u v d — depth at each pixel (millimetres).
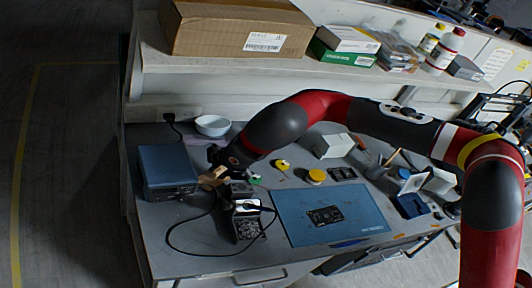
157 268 736
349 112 735
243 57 710
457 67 945
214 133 1041
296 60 763
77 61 2397
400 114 688
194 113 1080
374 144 1270
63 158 1758
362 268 1721
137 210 835
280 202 965
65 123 1939
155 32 714
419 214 1046
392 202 1073
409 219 1023
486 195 474
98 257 1419
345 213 991
